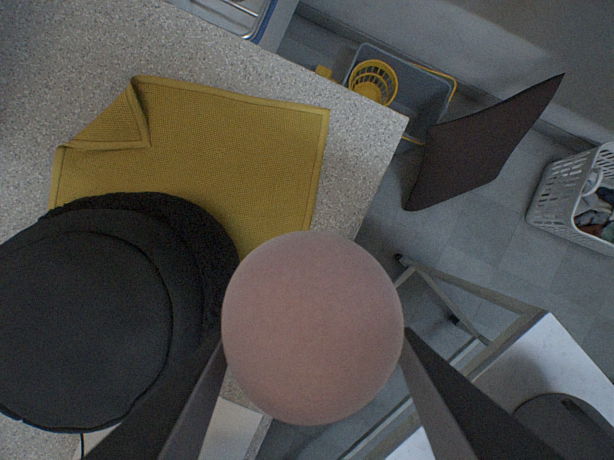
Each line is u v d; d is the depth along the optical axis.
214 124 0.328
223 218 0.333
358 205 0.338
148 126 0.326
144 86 0.320
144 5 0.322
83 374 0.198
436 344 1.277
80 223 0.202
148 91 0.322
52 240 0.194
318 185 0.336
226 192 0.332
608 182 1.244
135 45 0.323
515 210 1.264
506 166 1.255
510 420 0.055
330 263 0.067
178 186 0.330
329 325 0.059
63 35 0.320
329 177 0.336
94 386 0.201
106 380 0.201
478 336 1.072
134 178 0.328
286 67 0.329
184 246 0.232
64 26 0.320
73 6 0.319
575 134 1.184
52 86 0.322
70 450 0.339
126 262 0.196
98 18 0.321
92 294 0.191
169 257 0.208
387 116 0.335
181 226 0.242
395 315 0.069
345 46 1.214
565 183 1.106
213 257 0.239
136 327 0.199
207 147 0.329
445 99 0.982
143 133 0.323
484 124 0.841
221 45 0.326
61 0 0.319
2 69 0.320
